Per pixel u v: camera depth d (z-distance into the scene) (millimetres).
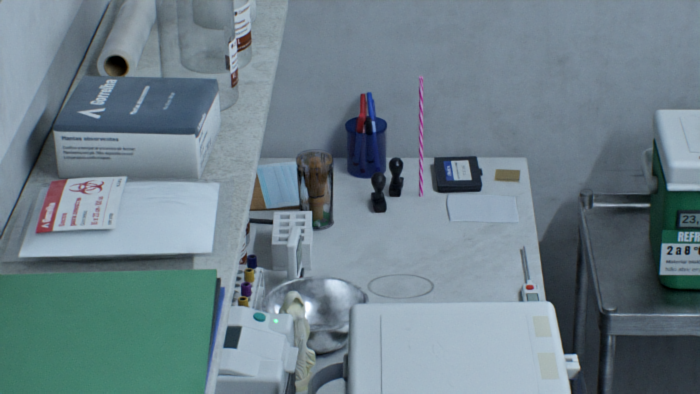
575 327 3175
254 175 1850
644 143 3096
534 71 3037
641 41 3004
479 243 2800
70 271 1648
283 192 2969
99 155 1809
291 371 2255
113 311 1543
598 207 3059
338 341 2467
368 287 2677
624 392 3351
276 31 2215
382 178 2892
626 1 2970
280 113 3092
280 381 2202
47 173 1846
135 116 1810
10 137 1771
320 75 3055
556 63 3029
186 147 1793
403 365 1974
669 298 2764
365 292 2534
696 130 2779
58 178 1834
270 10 2286
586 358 3317
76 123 1798
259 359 2237
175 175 1810
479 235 2826
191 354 1474
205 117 1833
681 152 2708
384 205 2899
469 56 3028
